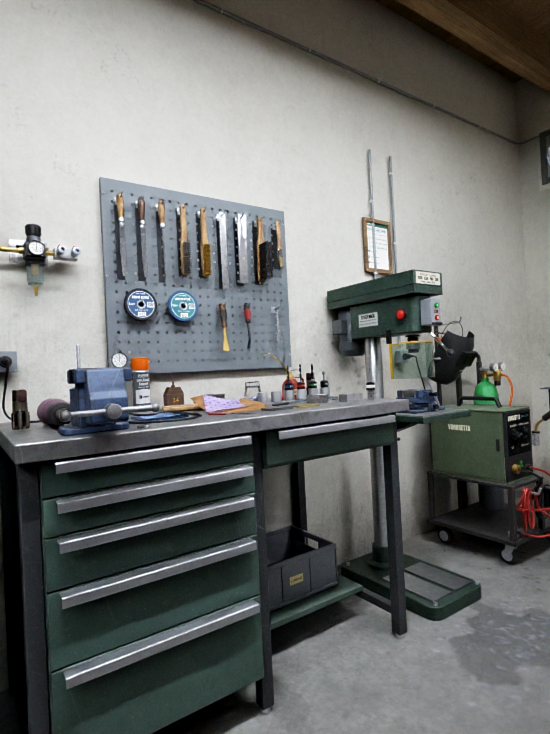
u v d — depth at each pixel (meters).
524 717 1.306
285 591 1.707
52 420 1.244
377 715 1.340
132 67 1.845
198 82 2.009
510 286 3.400
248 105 2.151
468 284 3.100
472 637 1.693
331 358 2.390
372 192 2.562
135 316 1.748
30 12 1.642
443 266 2.951
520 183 3.527
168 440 1.161
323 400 1.705
